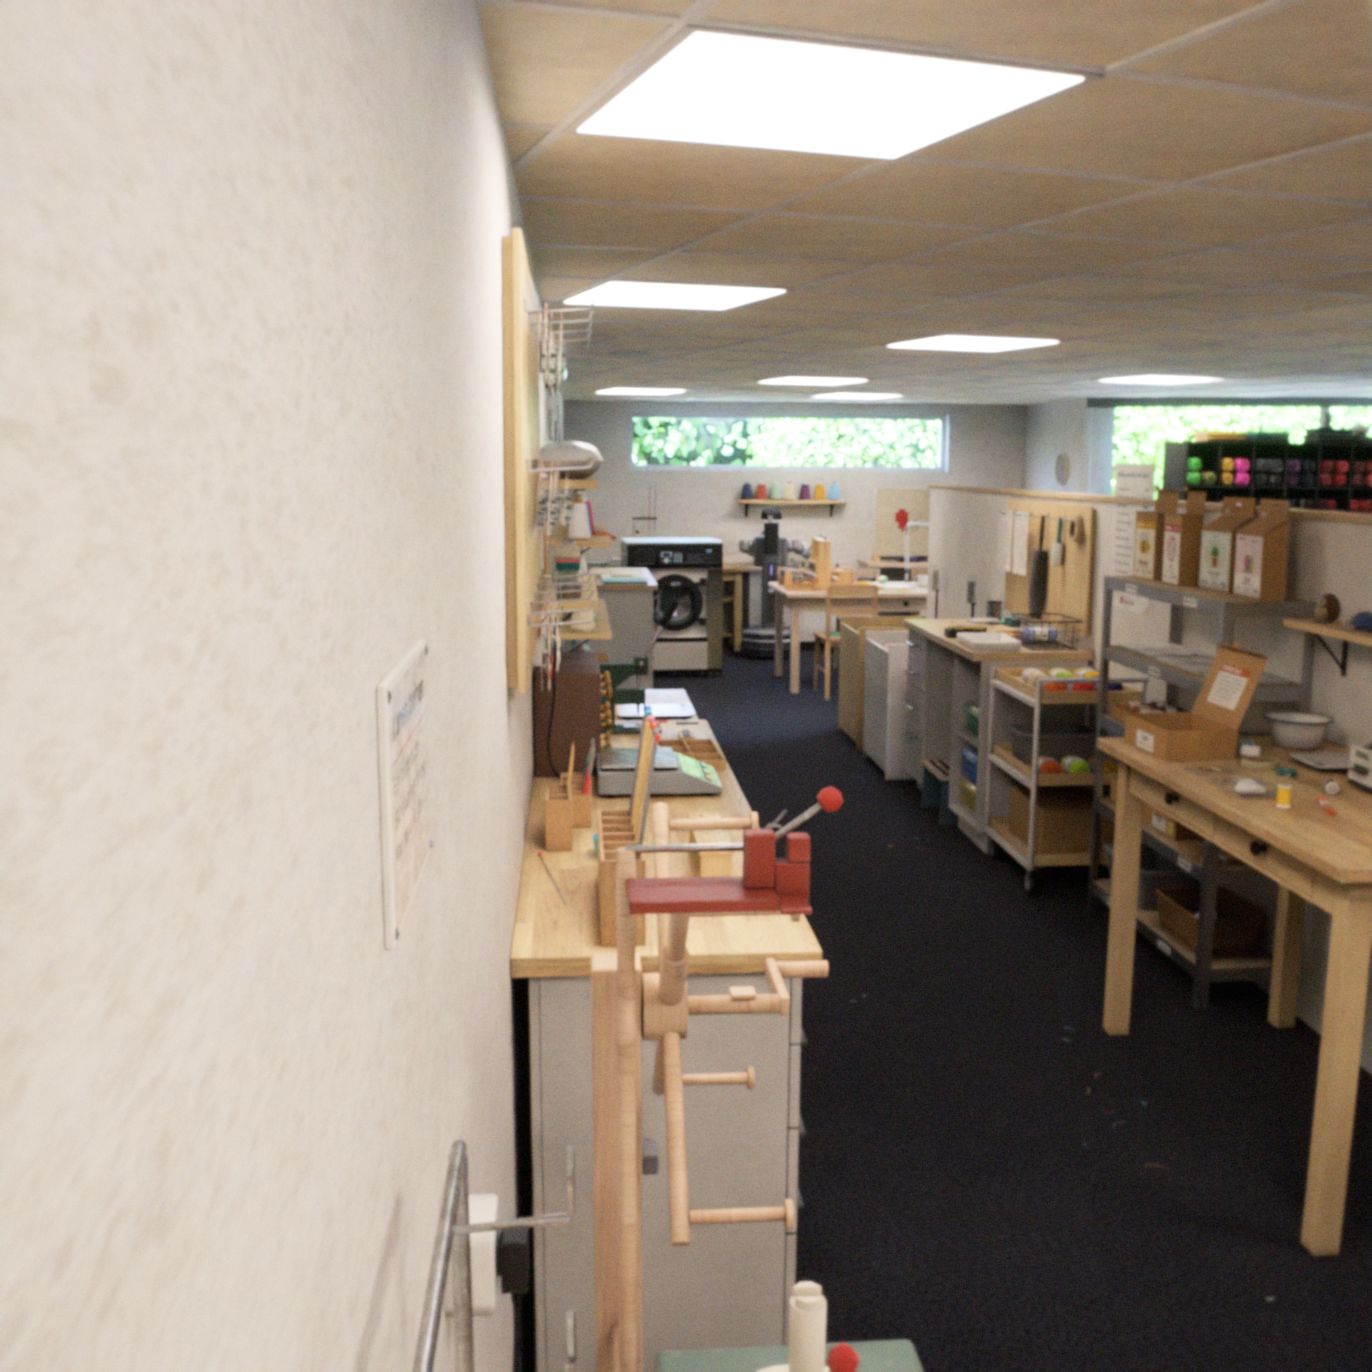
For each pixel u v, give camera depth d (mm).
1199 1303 2867
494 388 2037
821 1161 3486
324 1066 637
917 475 13290
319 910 631
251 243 504
